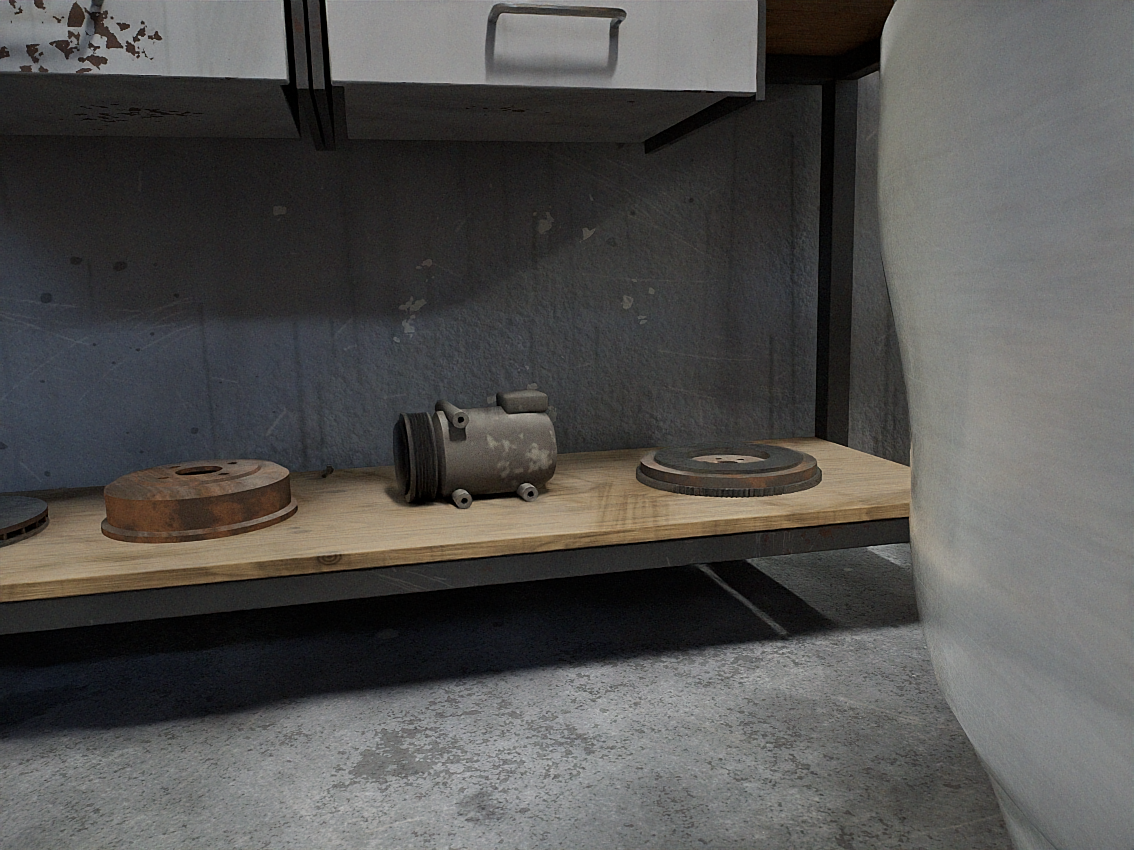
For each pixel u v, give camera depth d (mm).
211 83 888
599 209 1470
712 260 1530
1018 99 192
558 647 1197
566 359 1496
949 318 253
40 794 872
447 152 1399
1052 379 206
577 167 1451
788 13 1226
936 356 270
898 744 925
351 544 986
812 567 1504
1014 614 229
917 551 305
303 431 1413
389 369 1430
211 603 932
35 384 1313
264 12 839
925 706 1006
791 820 799
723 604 1342
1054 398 207
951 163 228
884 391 1648
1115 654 188
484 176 1418
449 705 1038
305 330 1390
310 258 1376
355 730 984
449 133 1205
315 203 1365
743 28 950
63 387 1322
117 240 1309
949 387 265
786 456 1260
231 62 839
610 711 1013
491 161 1417
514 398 1170
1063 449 207
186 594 924
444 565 985
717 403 1573
